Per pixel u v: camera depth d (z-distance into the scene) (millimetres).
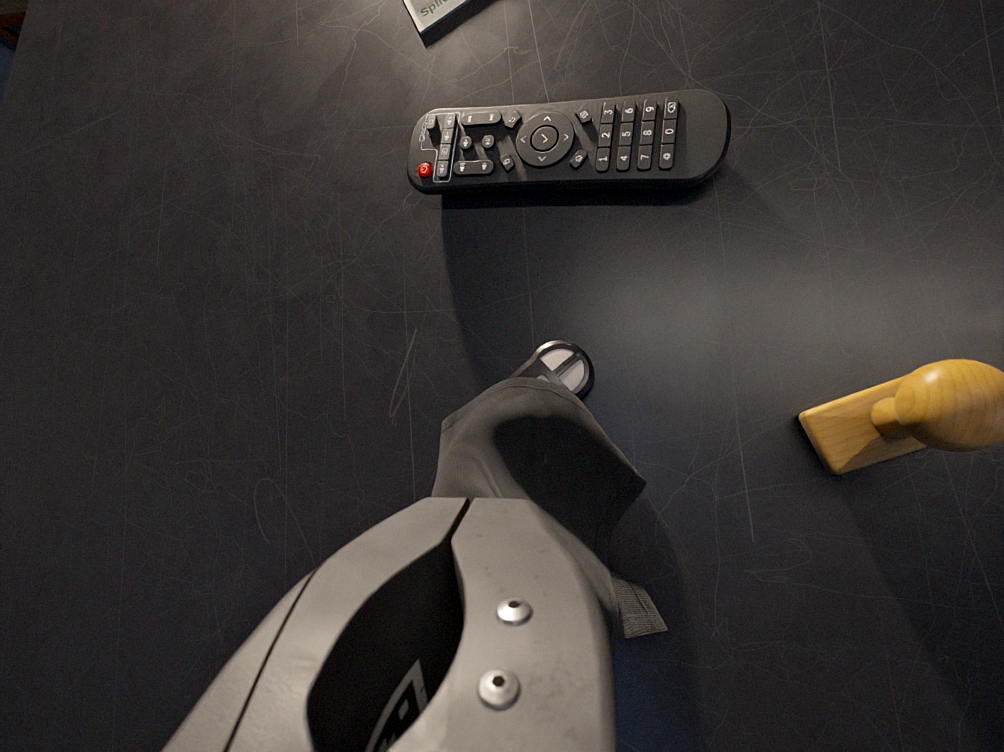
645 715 241
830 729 221
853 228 252
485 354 296
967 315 232
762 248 263
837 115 263
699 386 260
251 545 319
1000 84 245
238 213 371
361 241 336
